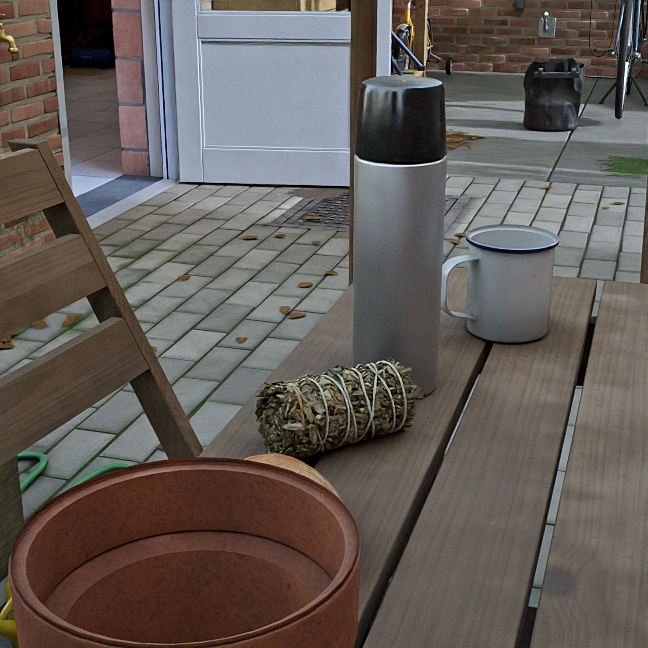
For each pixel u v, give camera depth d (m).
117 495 0.486
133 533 0.496
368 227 0.815
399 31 7.230
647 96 6.976
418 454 0.772
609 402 0.853
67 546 0.469
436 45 8.150
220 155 4.630
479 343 0.972
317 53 4.445
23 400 1.036
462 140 5.560
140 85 4.723
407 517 0.695
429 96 0.780
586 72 7.897
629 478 0.738
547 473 0.744
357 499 0.712
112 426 2.471
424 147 0.788
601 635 0.577
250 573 0.495
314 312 3.193
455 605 0.602
